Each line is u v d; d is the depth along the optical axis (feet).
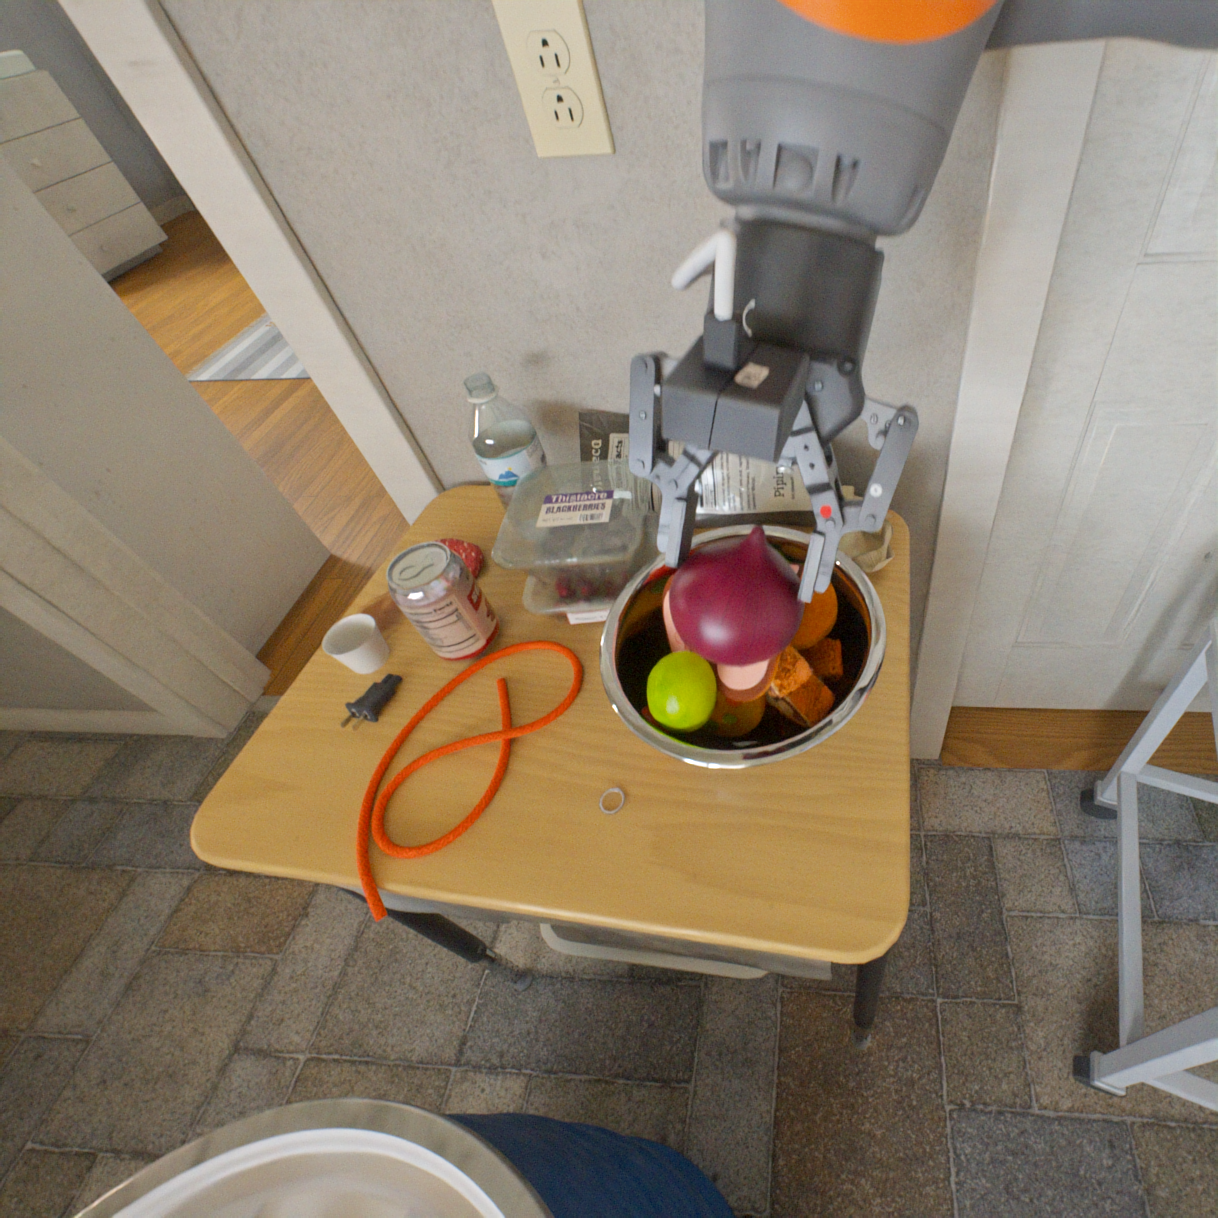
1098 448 2.911
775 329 0.860
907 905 1.560
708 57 0.810
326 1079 3.355
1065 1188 2.906
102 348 4.228
